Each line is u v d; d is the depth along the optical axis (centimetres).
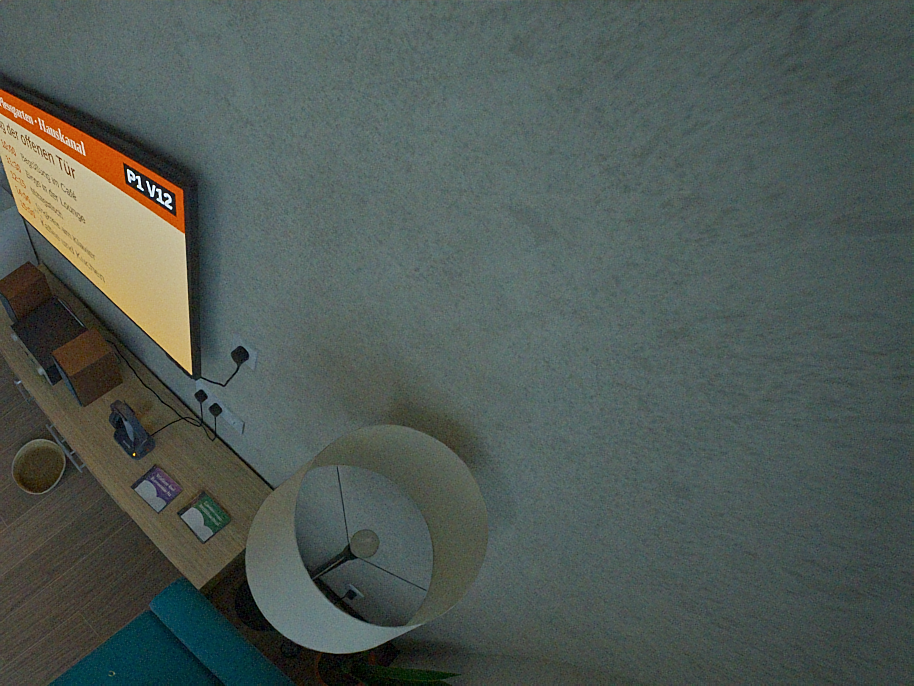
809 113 25.9
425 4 35.5
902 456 32.3
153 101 79.1
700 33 26.5
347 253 68.3
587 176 34.1
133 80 78.9
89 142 90.5
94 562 195.5
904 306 28.1
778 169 27.4
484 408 63.5
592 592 62.6
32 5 85.6
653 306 35.6
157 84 74.8
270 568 64.8
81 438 167.1
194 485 158.2
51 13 82.4
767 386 33.5
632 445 44.5
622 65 28.9
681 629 54.3
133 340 180.9
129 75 78.7
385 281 65.7
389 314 69.1
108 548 199.4
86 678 128.5
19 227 202.2
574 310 42.6
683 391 37.5
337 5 41.8
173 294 105.5
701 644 53.7
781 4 24.9
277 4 47.0
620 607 59.8
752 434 36.0
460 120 40.8
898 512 34.4
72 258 149.7
